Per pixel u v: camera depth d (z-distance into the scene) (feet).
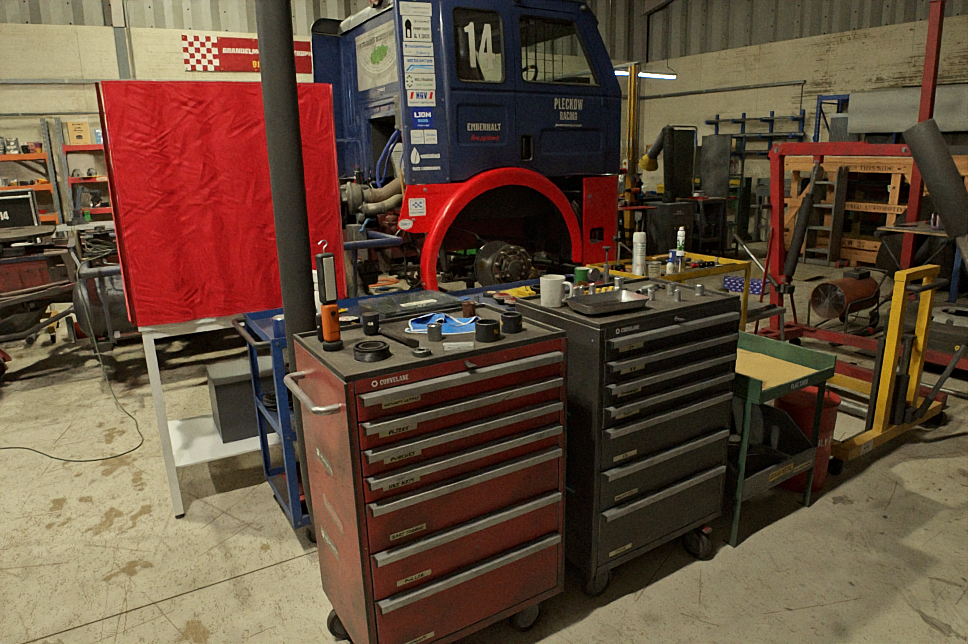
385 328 6.078
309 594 7.233
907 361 9.821
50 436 11.548
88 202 25.650
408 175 15.375
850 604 6.792
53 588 7.292
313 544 8.199
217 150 7.975
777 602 6.890
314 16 28.993
